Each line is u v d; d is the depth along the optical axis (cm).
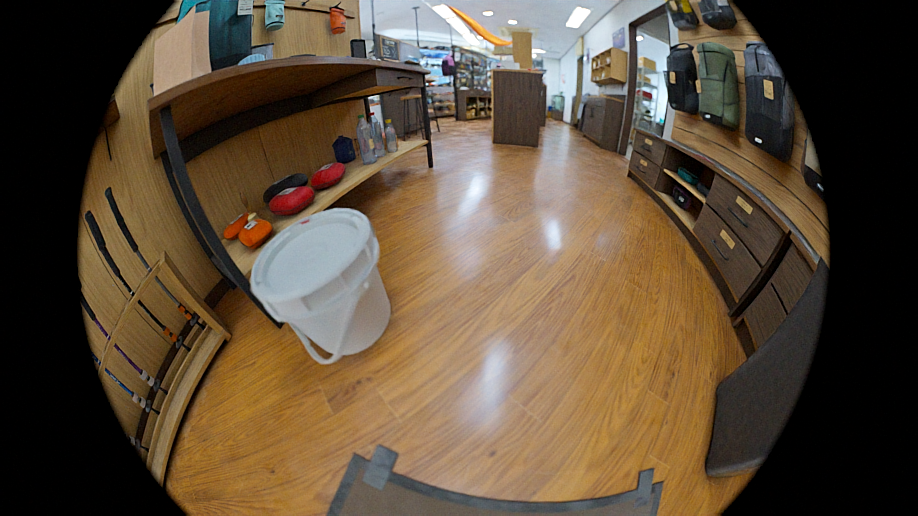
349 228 46.8
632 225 84.2
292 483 17.3
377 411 35.7
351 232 45.8
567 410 33.0
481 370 43.2
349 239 43.6
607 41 161.9
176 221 33.5
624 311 49.7
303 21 50.3
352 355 46.3
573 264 66.9
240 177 62.4
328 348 43.1
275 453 21.9
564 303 55.2
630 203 103.1
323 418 32.6
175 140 12.3
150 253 21.2
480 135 260.9
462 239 80.8
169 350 24.7
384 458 27.2
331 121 108.8
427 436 31.9
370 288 43.0
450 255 74.1
